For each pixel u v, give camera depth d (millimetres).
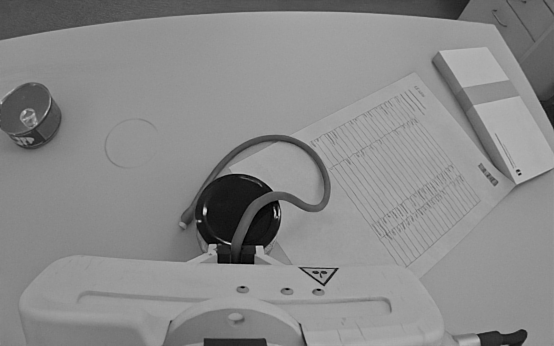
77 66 399
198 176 364
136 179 351
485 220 395
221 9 1499
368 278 179
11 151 339
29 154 341
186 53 431
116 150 361
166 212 342
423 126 438
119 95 390
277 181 374
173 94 402
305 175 382
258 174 374
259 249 230
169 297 149
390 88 456
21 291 282
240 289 159
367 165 400
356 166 397
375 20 515
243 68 433
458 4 1844
